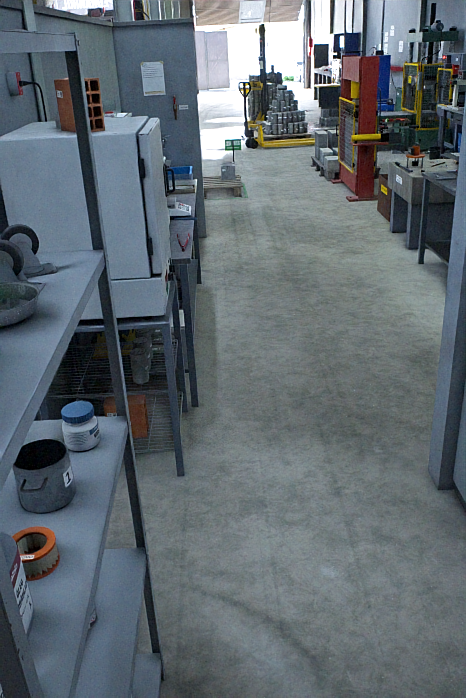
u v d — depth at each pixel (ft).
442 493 9.352
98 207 4.598
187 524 9.009
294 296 16.799
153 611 6.465
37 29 10.811
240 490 9.641
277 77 61.919
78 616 3.538
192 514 9.197
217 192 28.945
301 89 86.593
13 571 3.233
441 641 7.065
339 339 14.287
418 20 39.908
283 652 7.040
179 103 20.335
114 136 7.832
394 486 9.552
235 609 7.612
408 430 10.884
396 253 19.696
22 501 4.372
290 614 7.506
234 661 6.965
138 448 10.776
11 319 3.460
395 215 21.493
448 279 8.475
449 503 9.145
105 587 5.654
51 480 4.264
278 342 14.293
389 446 10.488
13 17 9.491
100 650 5.057
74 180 8.041
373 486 9.576
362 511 9.083
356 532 8.703
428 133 35.914
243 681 6.739
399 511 9.044
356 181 26.309
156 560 8.402
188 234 11.689
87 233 8.339
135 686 6.380
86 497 4.484
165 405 12.023
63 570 3.860
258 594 7.804
